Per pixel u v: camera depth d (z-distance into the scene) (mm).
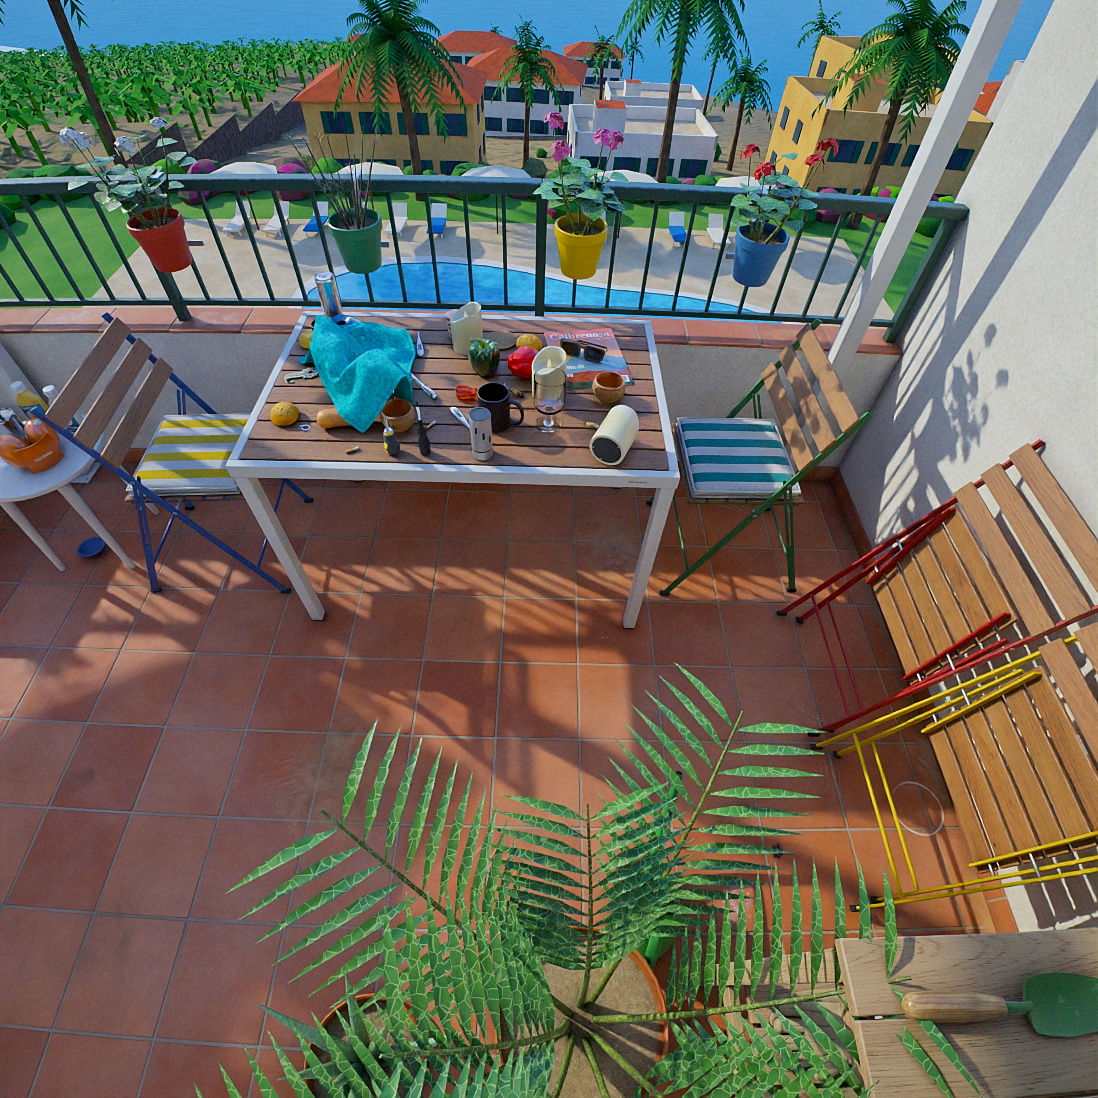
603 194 1621
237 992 1336
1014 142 1449
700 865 904
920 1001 658
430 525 2235
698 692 1847
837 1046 1080
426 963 753
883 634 1995
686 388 2090
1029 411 1419
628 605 1881
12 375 1962
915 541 1592
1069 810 1104
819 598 2080
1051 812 1139
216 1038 1279
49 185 1586
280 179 1591
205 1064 1249
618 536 2227
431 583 2073
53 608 1960
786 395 1712
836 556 2199
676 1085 751
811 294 1862
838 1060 688
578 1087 1048
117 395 1573
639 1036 1098
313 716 1763
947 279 1725
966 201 1637
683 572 2134
